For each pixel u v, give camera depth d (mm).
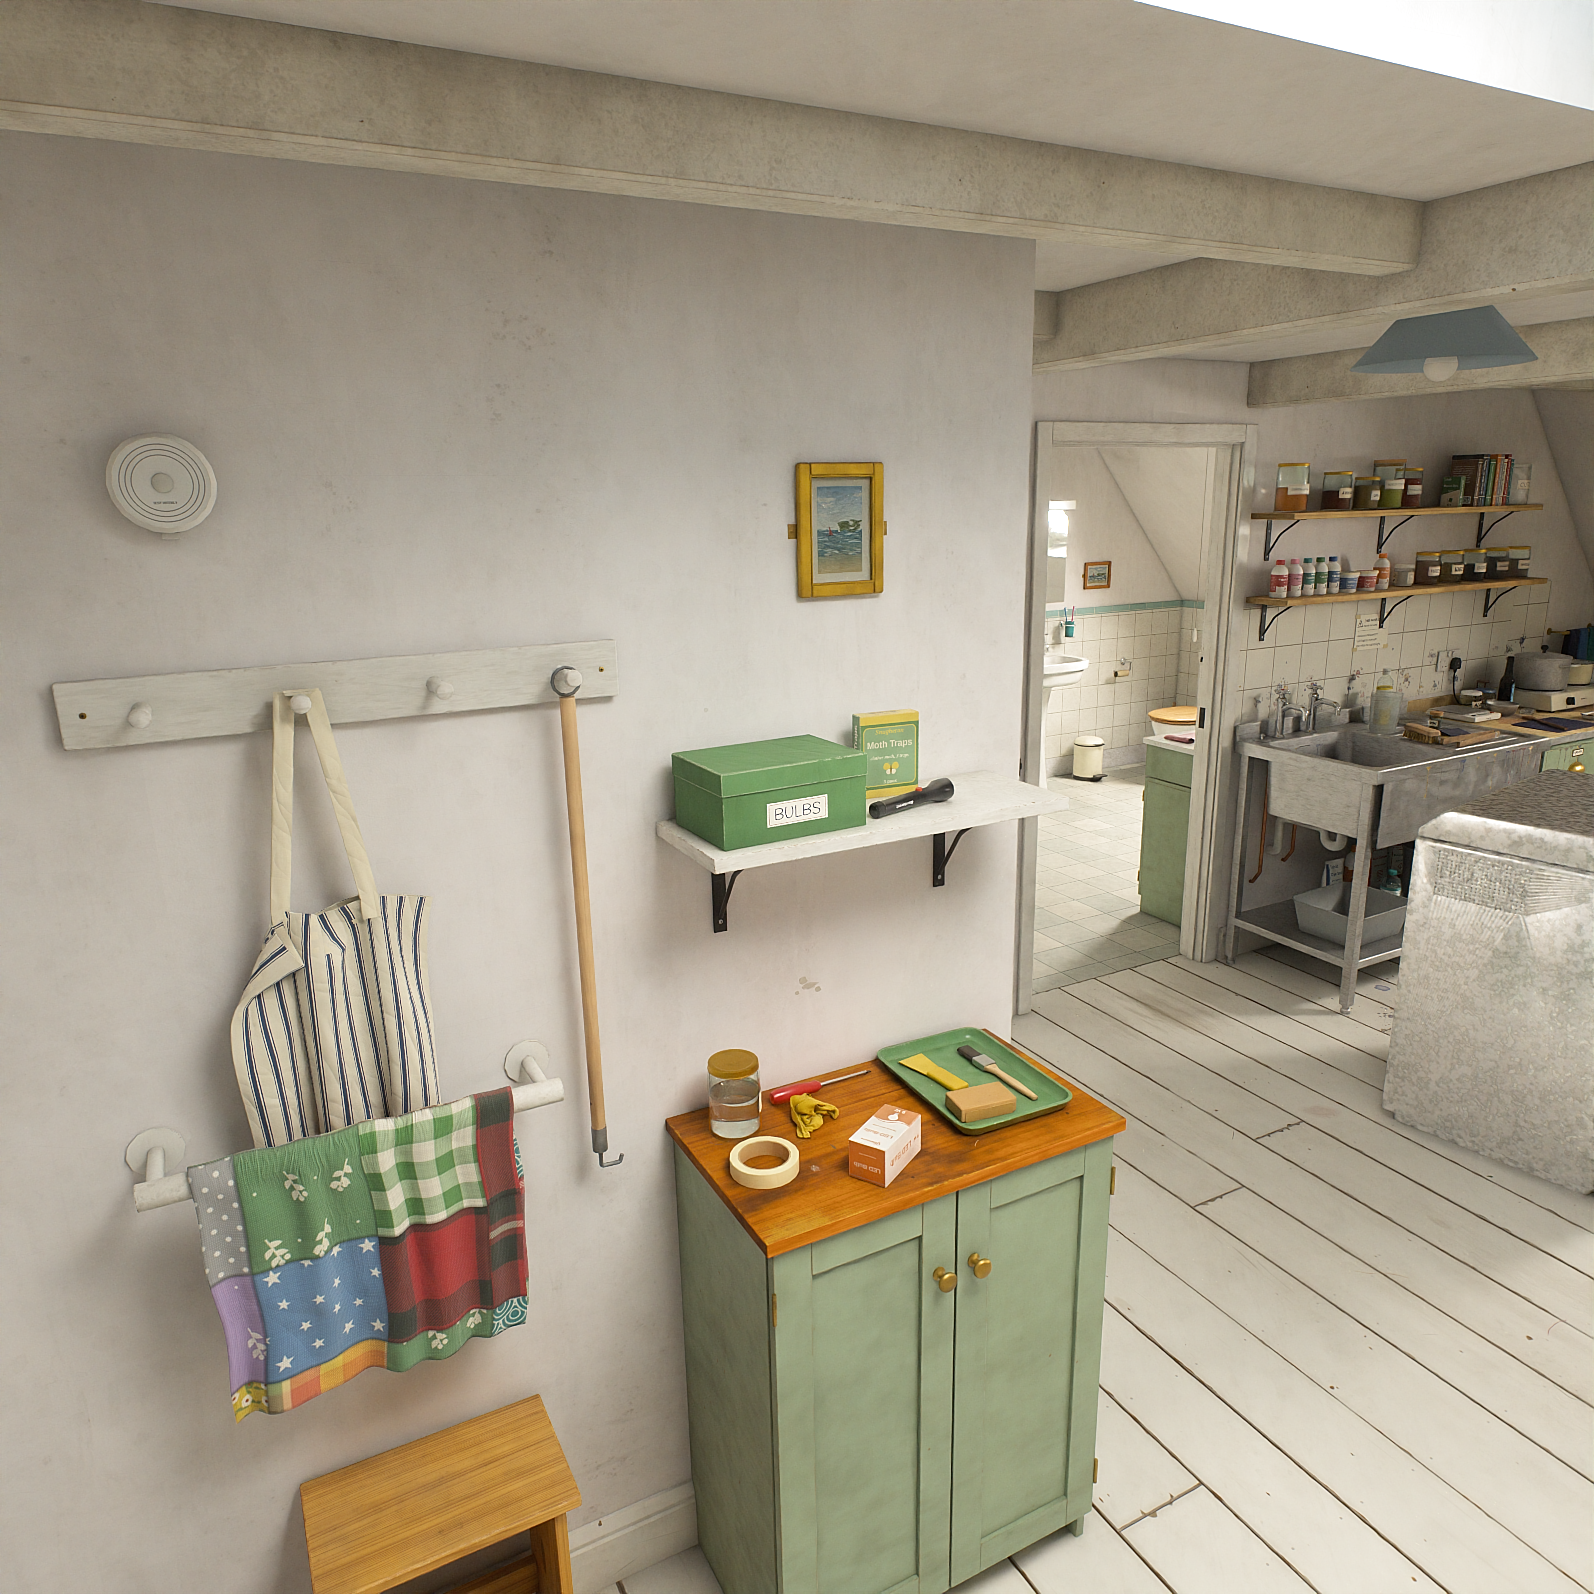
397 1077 1541
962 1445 1819
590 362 1524
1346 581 4256
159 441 1283
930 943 2026
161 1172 1426
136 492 1283
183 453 1296
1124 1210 2983
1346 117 1336
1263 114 1319
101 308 1262
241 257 1313
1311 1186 3069
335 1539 1580
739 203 1292
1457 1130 3209
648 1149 1842
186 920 1441
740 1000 1863
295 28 1021
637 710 1666
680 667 1683
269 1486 1662
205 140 1033
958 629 1904
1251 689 4309
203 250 1294
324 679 1438
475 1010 1650
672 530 1630
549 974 1693
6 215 1206
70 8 945
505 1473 1682
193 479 1306
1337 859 4590
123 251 1260
